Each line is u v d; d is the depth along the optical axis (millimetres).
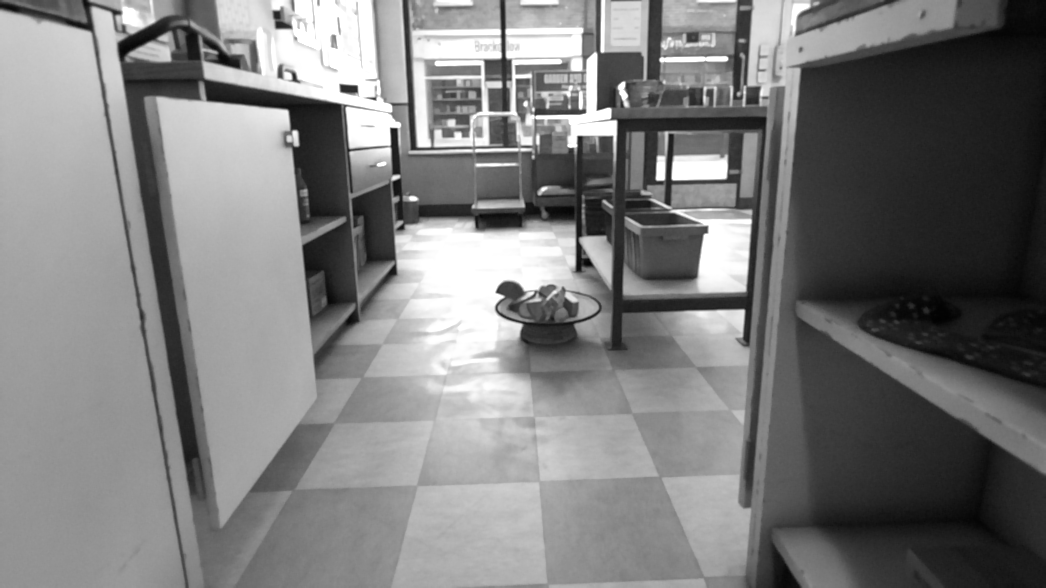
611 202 3026
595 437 1457
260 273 1150
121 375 770
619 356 1978
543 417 1564
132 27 1374
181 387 1338
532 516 1161
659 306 2031
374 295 2793
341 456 1393
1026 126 800
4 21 602
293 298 1320
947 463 915
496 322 2359
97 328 728
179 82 1190
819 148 797
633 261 2365
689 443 1421
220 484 980
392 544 1090
